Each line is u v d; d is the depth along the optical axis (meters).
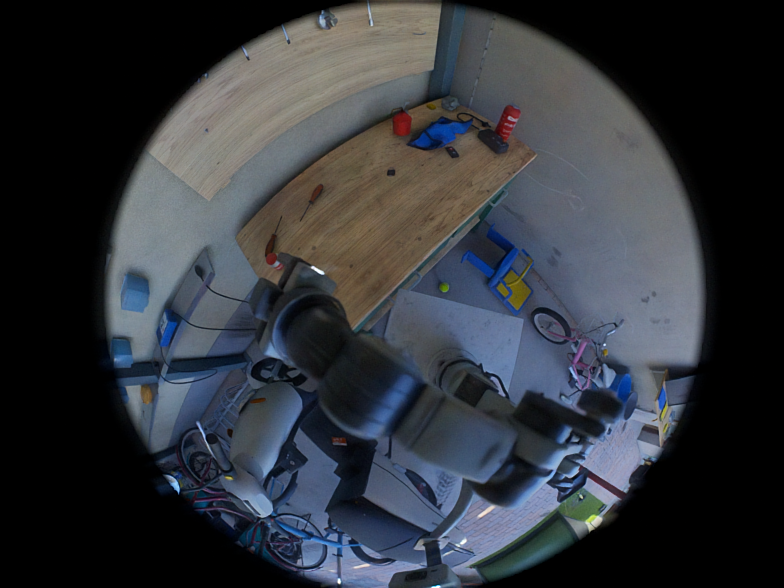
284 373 1.082
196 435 1.104
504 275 1.405
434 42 0.376
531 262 1.128
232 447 0.430
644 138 0.203
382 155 0.609
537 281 1.440
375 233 0.558
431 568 0.099
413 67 0.487
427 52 0.425
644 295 0.635
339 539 0.690
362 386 0.073
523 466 0.066
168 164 0.194
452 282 1.424
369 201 0.575
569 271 1.136
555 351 1.352
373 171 0.596
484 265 1.228
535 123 0.590
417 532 0.453
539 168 0.788
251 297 0.131
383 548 0.405
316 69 0.307
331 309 0.119
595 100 0.268
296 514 1.030
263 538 0.371
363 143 0.621
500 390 0.531
